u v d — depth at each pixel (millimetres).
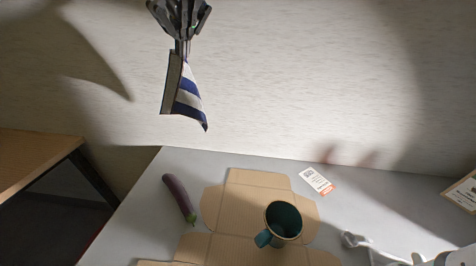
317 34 410
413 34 388
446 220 503
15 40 514
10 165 608
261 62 467
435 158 599
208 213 490
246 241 434
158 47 475
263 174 615
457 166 610
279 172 630
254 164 658
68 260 1021
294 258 408
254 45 442
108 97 606
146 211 491
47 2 438
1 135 741
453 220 504
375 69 443
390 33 392
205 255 406
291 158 687
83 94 611
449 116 498
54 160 653
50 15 457
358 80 466
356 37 405
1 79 614
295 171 637
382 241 449
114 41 480
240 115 586
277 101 535
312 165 665
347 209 520
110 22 450
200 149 716
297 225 391
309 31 409
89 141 777
